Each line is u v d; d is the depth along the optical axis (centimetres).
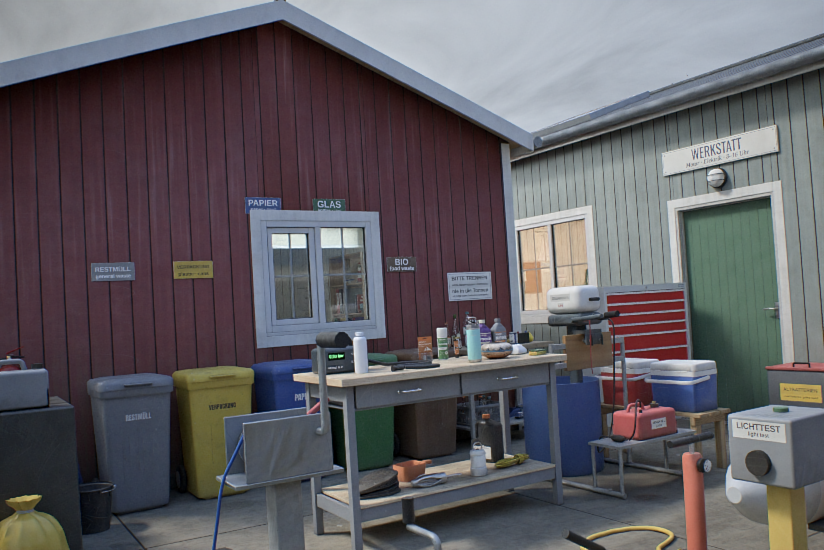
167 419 497.8
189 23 559.9
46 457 350.8
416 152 683.9
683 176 757.6
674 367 515.2
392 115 672.8
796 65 624.5
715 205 732.3
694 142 744.7
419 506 399.3
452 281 695.6
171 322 560.5
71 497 355.4
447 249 695.4
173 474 553.8
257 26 610.0
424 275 680.6
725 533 375.2
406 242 672.6
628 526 398.0
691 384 498.8
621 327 712.6
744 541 361.1
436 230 690.3
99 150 540.4
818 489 271.8
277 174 611.9
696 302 758.9
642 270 807.6
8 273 504.6
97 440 500.1
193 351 567.8
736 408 723.1
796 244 657.1
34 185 516.3
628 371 549.9
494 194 728.1
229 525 447.0
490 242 722.1
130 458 484.4
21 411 347.0
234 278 588.0
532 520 421.1
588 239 874.4
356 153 651.3
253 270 595.8
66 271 524.1
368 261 651.2
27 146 515.2
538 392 527.5
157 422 493.9
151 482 492.1
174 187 567.4
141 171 555.2
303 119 626.8
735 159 703.4
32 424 348.5
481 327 484.9
